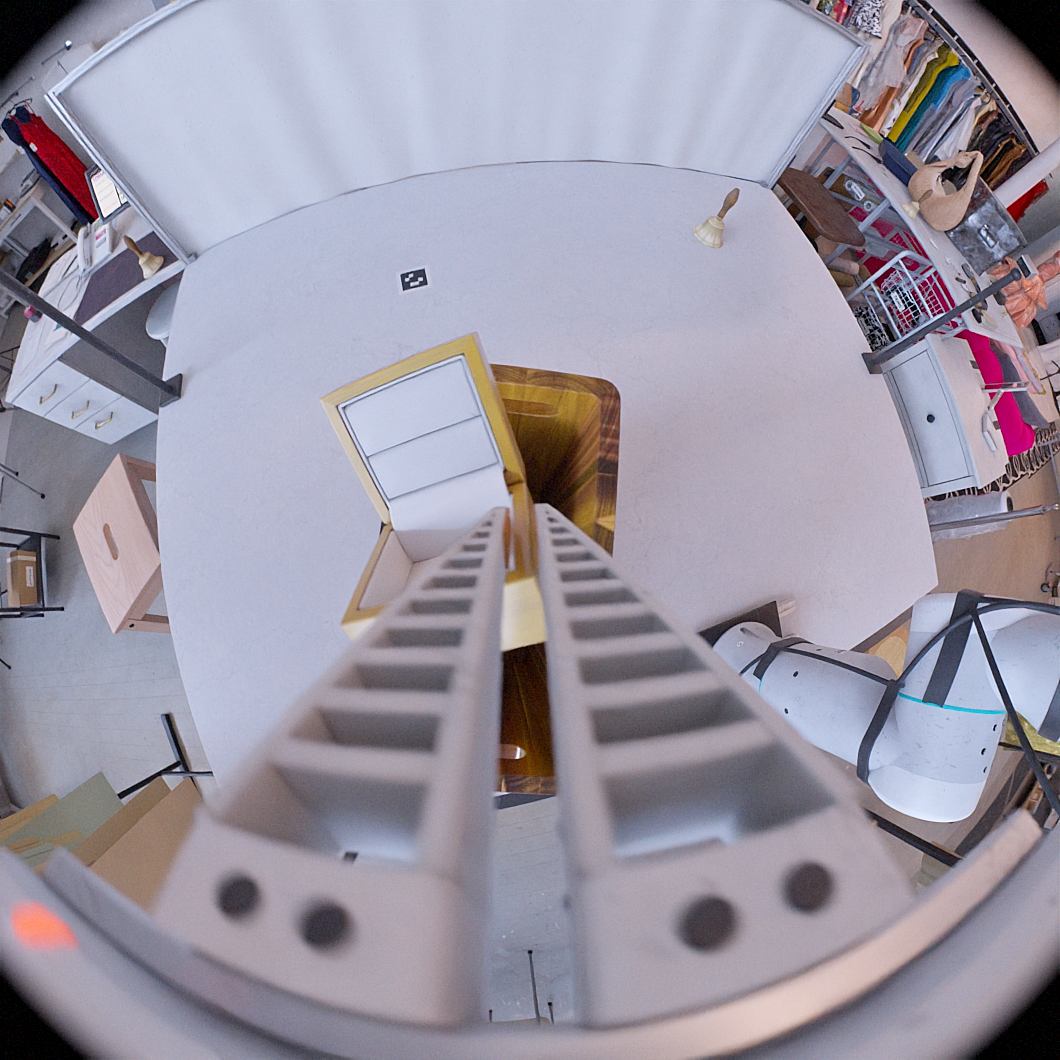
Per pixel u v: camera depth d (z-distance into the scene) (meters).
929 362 0.824
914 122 1.256
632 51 0.384
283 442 0.564
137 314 1.002
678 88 0.475
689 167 0.736
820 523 0.626
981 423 0.768
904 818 1.346
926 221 0.711
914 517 0.659
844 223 0.905
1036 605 0.118
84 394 0.822
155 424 1.298
